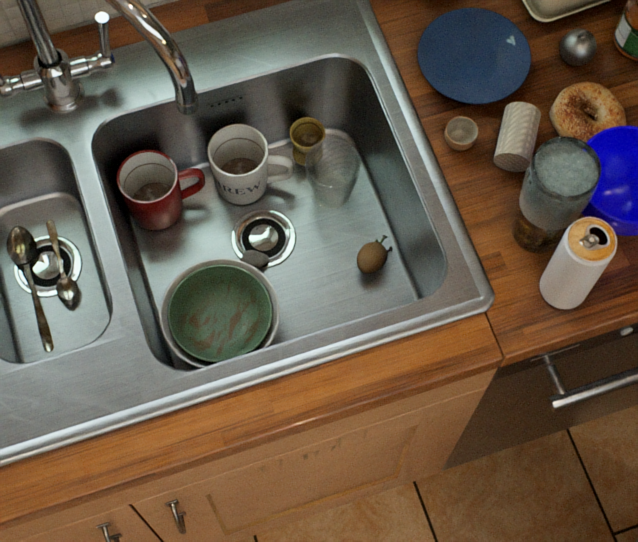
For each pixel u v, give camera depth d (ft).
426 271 4.599
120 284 4.223
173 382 4.074
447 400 4.737
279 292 4.825
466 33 4.660
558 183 3.834
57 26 4.651
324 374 4.101
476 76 4.589
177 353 4.494
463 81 4.578
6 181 4.667
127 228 4.880
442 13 4.735
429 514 6.864
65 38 4.664
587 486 6.942
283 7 4.722
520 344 4.156
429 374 4.106
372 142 4.859
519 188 4.412
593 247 3.806
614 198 4.373
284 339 4.741
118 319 4.168
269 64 4.616
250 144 4.914
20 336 4.594
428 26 4.627
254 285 4.641
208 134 4.867
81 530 4.677
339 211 4.981
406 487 6.926
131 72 4.593
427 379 4.098
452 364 4.122
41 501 3.907
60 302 4.655
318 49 4.648
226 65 4.612
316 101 4.920
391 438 5.197
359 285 4.842
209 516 5.339
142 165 4.829
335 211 4.980
